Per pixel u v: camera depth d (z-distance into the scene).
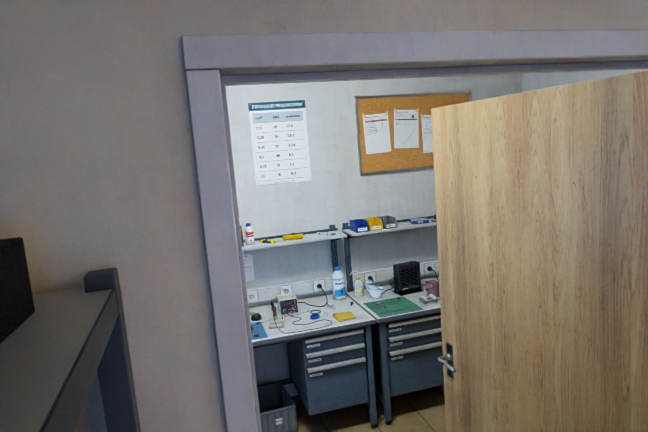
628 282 1.211
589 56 0.834
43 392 0.350
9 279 0.491
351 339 3.267
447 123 1.890
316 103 3.687
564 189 1.373
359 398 3.334
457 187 1.877
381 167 3.880
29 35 0.611
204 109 0.668
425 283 3.653
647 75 1.100
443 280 2.058
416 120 3.916
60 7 0.617
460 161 1.838
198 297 0.707
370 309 3.454
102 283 0.616
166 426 0.715
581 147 1.300
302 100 3.650
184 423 0.722
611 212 1.235
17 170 0.624
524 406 1.650
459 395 2.043
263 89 3.566
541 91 1.411
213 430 0.736
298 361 3.395
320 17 0.710
